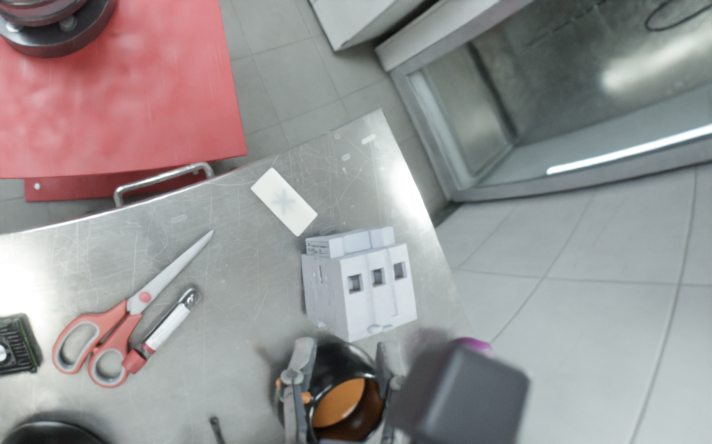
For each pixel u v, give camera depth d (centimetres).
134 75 46.1
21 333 18.7
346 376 19.1
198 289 26.2
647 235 34.1
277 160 34.8
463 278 64.8
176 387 20.1
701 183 32.2
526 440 16.9
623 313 24.6
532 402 21.5
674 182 39.0
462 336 26.1
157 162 40.9
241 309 25.8
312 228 31.6
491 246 71.8
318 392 18.1
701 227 25.3
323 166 35.5
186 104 45.9
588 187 65.0
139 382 19.7
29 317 20.6
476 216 95.4
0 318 19.6
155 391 19.5
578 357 23.5
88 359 19.9
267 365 22.9
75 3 40.2
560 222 60.4
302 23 150.9
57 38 41.4
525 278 49.9
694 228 26.3
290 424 8.0
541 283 44.9
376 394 19.4
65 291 23.0
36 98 40.8
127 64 46.7
